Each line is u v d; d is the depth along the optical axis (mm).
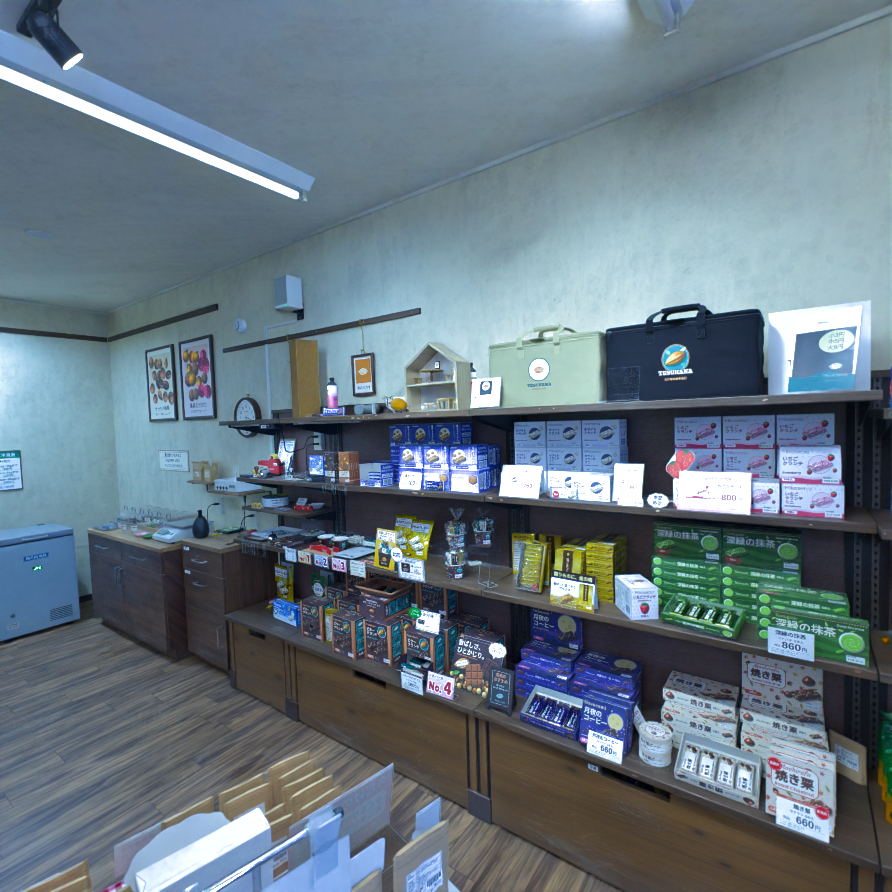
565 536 2105
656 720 1821
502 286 2234
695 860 1499
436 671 2162
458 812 2003
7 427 4195
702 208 1748
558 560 1866
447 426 2279
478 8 1391
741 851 1423
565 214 2042
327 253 2901
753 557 1602
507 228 2202
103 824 2002
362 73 1634
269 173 2165
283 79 1650
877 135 1467
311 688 2565
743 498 1477
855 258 1513
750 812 1390
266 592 3294
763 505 1471
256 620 2887
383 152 2116
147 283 3888
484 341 2307
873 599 1513
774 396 1319
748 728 1572
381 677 2215
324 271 2925
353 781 2196
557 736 1749
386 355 2674
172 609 3368
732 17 1452
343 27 1442
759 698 1662
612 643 2012
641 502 1637
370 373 2733
